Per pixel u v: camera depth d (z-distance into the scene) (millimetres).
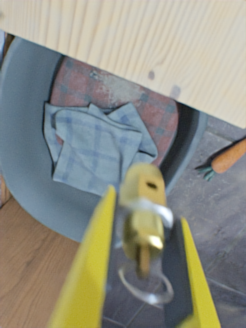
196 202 1177
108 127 968
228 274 1366
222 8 237
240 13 235
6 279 1042
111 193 84
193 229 1266
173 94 294
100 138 1021
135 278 1608
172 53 271
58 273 1117
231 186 1084
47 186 1199
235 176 1054
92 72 901
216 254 1312
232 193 1100
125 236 80
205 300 68
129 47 280
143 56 281
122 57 287
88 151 1042
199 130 800
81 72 912
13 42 733
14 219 1234
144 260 74
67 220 1166
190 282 72
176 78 283
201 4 240
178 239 83
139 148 1001
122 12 263
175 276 76
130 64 289
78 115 996
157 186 94
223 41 252
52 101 1016
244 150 950
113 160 1051
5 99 868
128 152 971
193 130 878
